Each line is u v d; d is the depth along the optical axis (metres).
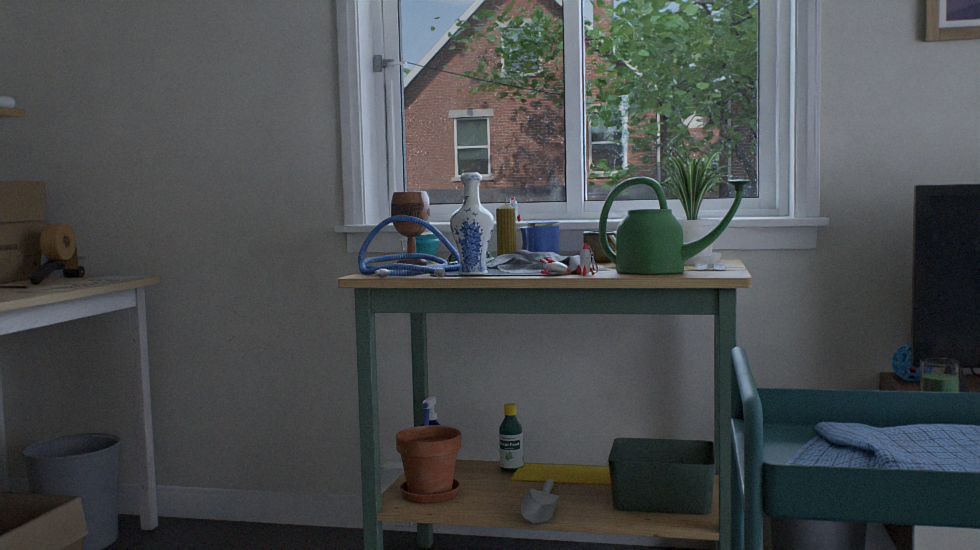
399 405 2.624
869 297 2.322
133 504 2.832
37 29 2.764
